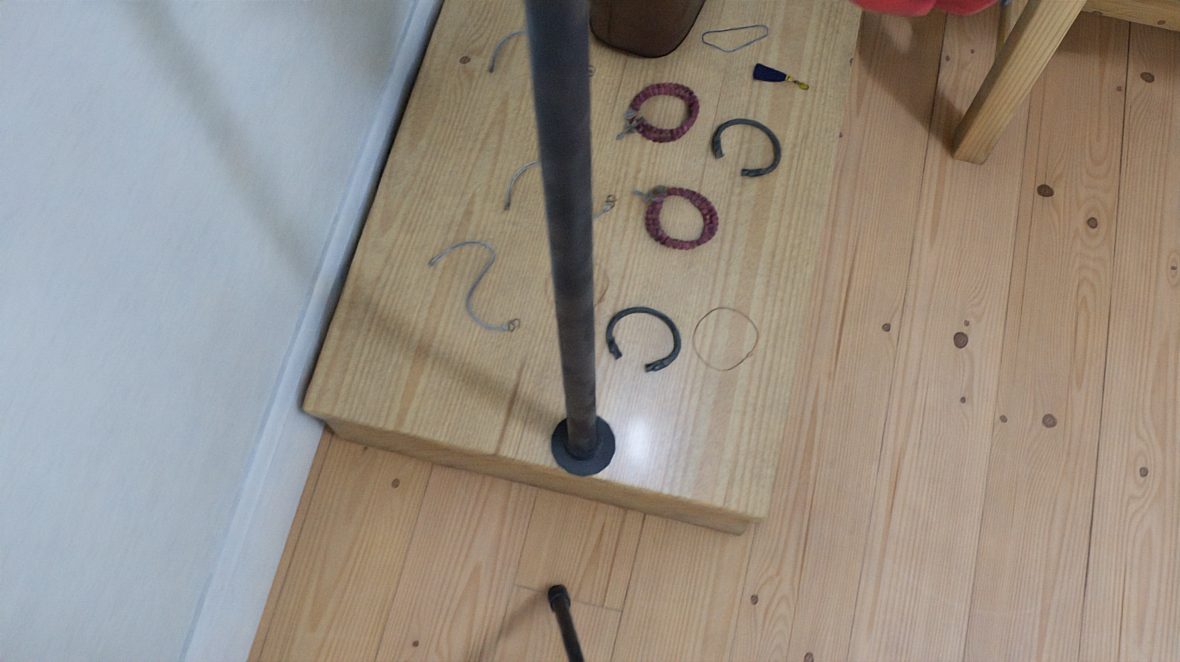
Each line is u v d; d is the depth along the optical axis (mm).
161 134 783
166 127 788
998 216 1328
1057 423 1236
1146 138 1366
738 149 1215
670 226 1182
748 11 1279
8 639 725
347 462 1226
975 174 1349
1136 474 1215
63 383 728
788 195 1194
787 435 1234
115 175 735
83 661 835
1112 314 1282
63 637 798
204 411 960
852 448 1228
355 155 1200
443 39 1268
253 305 1016
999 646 1151
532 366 1127
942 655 1149
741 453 1094
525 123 1228
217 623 1055
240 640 1120
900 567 1181
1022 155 1358
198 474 976
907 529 1196
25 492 710
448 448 1118
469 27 1274
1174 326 1277
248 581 1107
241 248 962
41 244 670
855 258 1310
